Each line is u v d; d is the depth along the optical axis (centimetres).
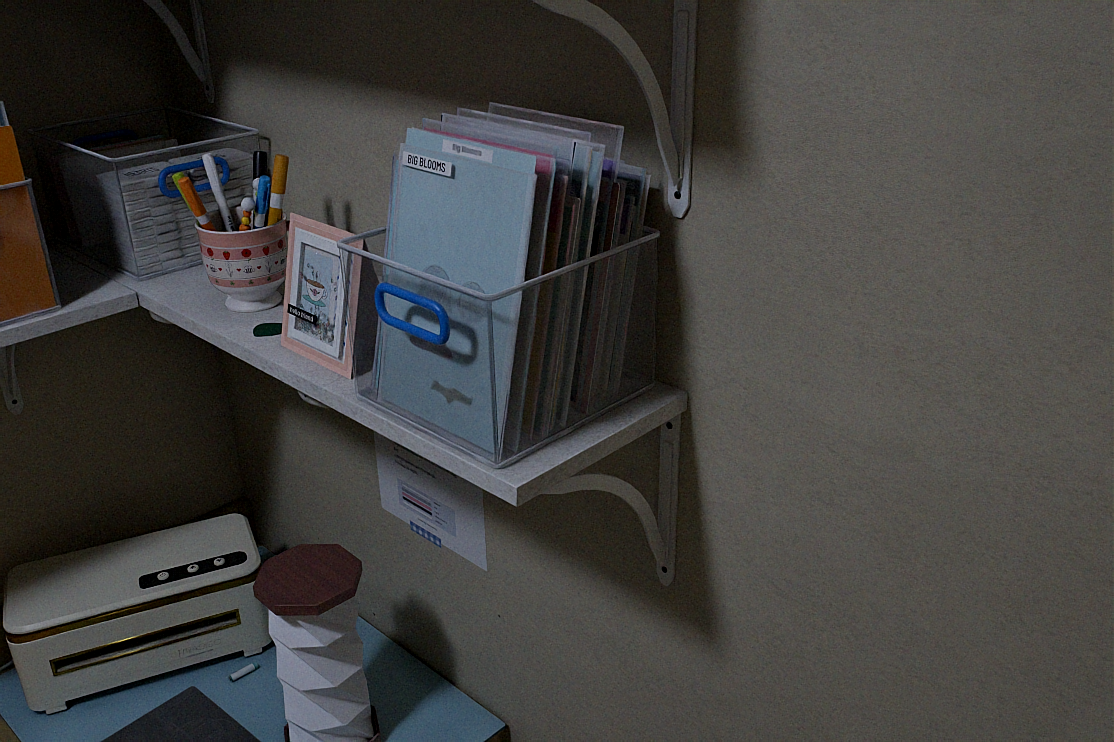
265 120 130.7
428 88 106.4
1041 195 67.0
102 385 150.6
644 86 79.9
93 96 137.7
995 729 83.3
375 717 135.8
